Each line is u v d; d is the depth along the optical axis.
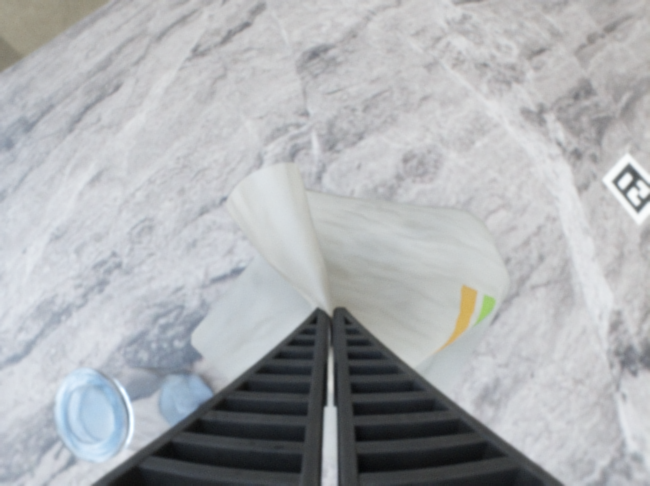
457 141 0.302
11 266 0.308
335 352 0.113
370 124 0.314
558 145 0.293
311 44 0.354
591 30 0.339
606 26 0.340
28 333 0.282
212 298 0.278
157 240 0.298
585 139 0.293
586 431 0.215
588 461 0.208
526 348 0.243
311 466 0.060
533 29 0.344
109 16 0.426
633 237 0.258
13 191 0.340
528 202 0.279
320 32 0.359
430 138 0.305
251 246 0.289
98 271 0.295
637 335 0.232
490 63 0.329
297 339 0.122
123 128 0.344
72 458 0.243
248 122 0.327
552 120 0.302
